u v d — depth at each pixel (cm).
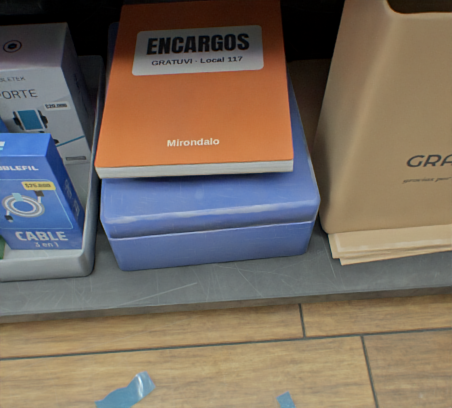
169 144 37.7
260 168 37.2
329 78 40.8
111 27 52.3
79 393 48.4
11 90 44.0
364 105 33.3
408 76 31.2
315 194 40.7
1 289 45.7
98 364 49.9
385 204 43.6
